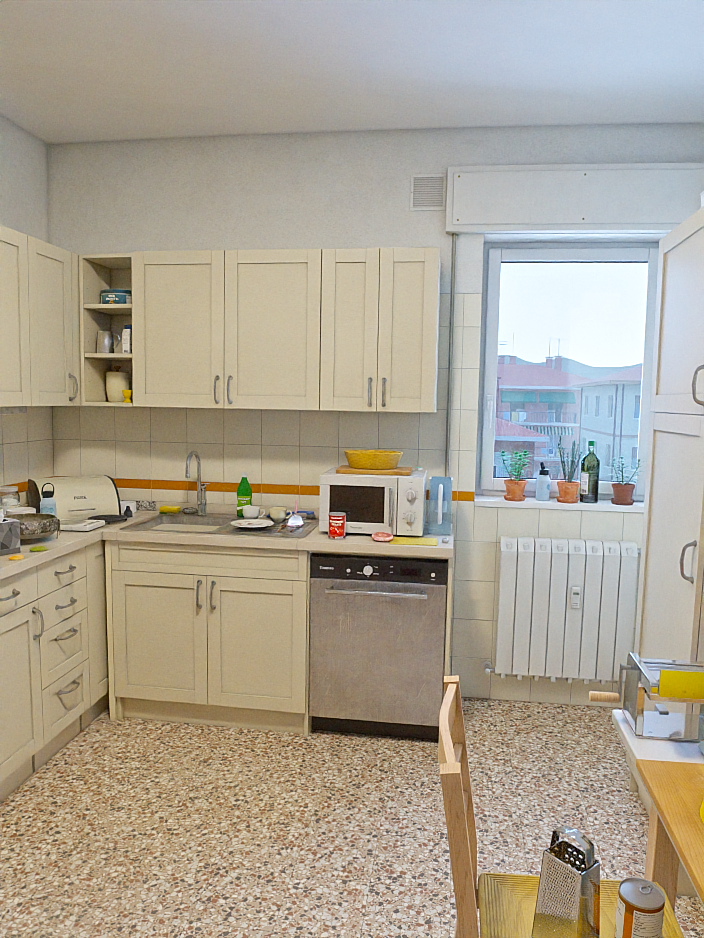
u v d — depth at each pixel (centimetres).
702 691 144.7
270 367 315.1
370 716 300.3
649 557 249.2
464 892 112.1
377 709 299.6
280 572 298.6
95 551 305.4
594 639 329.5
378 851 228.8
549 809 254.2
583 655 331.0
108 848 226.7
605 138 315.9
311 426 348.3
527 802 258.6
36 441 353.9
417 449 342.3
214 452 356.8
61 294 314.6
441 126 323.6
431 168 328.0
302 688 302.6
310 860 223.6
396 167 330.2
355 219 335.4
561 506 334.4
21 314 284.5
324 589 297.3
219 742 300.2
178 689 311.2
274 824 242.5
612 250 334.6
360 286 305.7
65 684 283.6
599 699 162.9
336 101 298.2
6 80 279.7
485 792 265.1
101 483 345.5
